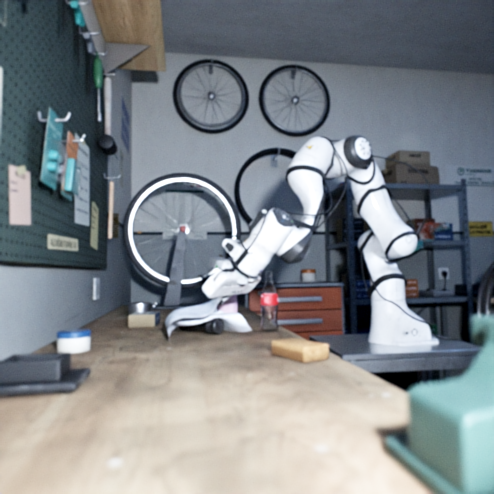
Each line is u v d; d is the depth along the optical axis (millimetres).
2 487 351
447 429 314
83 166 1397
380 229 1395
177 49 3012
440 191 2909
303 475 362
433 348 1302
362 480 352
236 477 361
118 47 1945
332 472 367
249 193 3069
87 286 1560
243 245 1132
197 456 404
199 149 3035
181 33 2812
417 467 346
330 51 3074
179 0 2473
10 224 803
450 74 3414
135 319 1401
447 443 314
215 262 1178
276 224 1092
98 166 1653
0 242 759
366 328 2946
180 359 864
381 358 1236
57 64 1113
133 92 2991
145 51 2023
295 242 1191
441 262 3272
